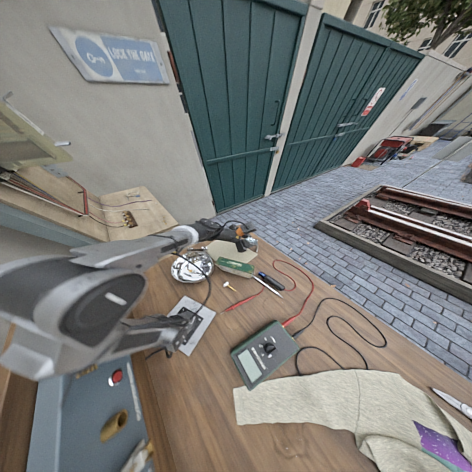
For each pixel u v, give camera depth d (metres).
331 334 0.356
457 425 0.244
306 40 0.899
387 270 1.240
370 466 0.226
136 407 0.223
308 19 0.822
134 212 0.648
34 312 0.076
